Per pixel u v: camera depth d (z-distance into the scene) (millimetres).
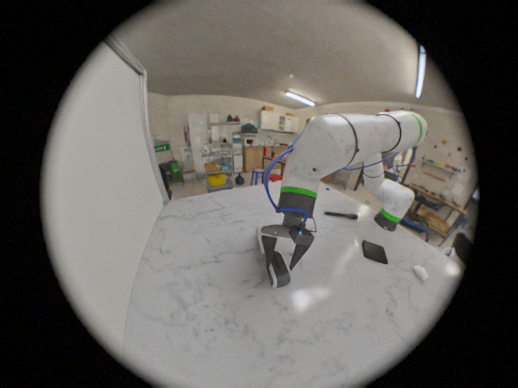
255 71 1507
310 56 954
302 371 77
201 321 164
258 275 290
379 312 139
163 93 1775
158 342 93
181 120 2467
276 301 223
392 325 95
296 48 851
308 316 182
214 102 2652
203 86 1929
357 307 173
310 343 127
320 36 574
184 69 1165
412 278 172
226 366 88
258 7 331
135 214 304
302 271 298
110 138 186
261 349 125
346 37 470
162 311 158
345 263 303
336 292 224
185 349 101
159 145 2227
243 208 603
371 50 480
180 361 76
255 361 102
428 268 165
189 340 120
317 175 207
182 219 489
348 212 578
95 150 136
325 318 170
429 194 867
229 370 82
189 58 938
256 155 3523
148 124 390
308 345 124
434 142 782
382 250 299
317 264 315
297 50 886
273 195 750
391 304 141
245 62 1233
